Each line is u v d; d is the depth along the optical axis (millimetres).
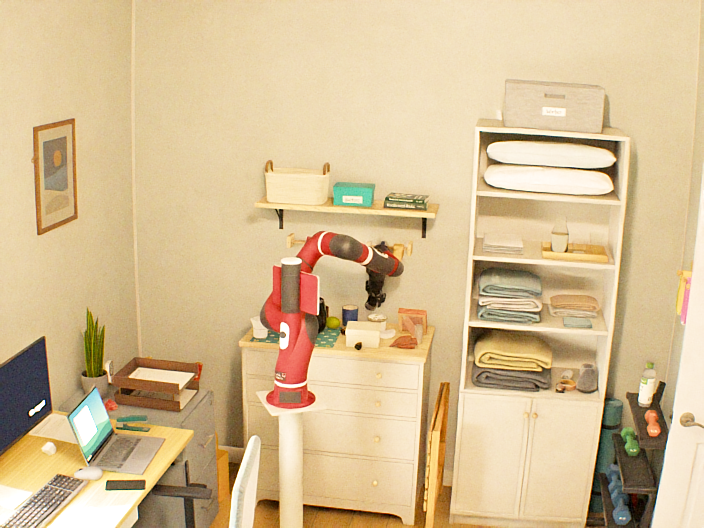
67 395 3956
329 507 4438
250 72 4331
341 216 4433
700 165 3816
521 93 3749
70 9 3672
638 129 4058
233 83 4360
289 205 4216
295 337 3634
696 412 3310
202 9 4292
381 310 4518
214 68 4358
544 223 4230
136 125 4507
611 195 3895
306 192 4214
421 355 4064
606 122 4080
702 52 3794
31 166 3497
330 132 4336
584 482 4098
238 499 2698
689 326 3232
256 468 3039
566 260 3899
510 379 4103
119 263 4464
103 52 4053
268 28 4259
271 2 4223
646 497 4405
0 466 3163
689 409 3312
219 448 4883
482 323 4011
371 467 4238
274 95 4339
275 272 3690
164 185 4561
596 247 4078
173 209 4586
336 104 4296
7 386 2982
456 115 4205
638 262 4217
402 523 4297
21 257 3476
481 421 4113
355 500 4305
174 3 4308
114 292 4426
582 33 3995
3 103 3226
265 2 4228
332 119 4318
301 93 4313
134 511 3005
